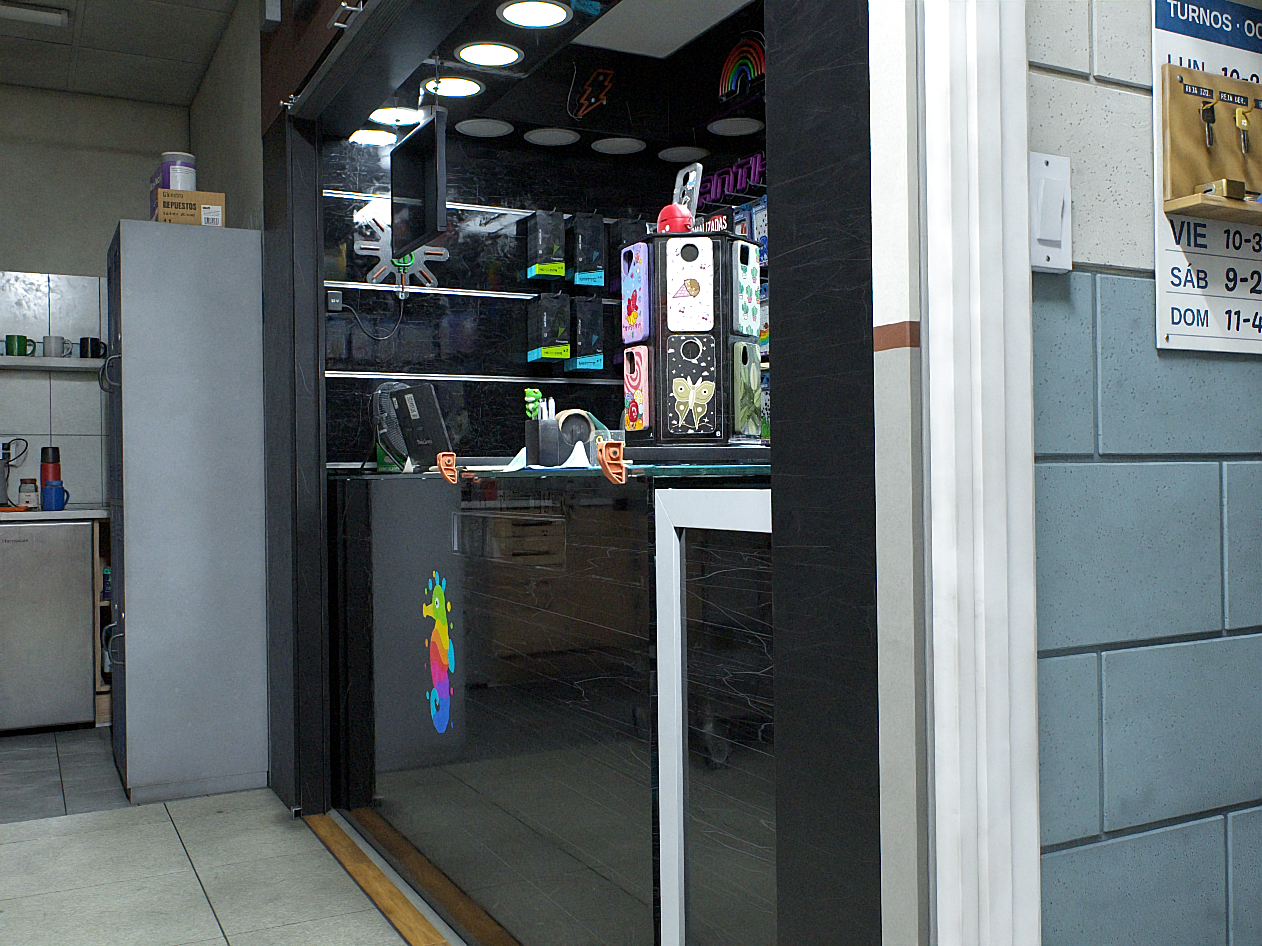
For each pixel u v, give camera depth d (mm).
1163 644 1294
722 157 4132
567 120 3860
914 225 1062
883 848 1095
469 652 2457
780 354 1234
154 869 3013
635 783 1798
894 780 1081
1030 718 1046
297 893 2824
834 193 1150
